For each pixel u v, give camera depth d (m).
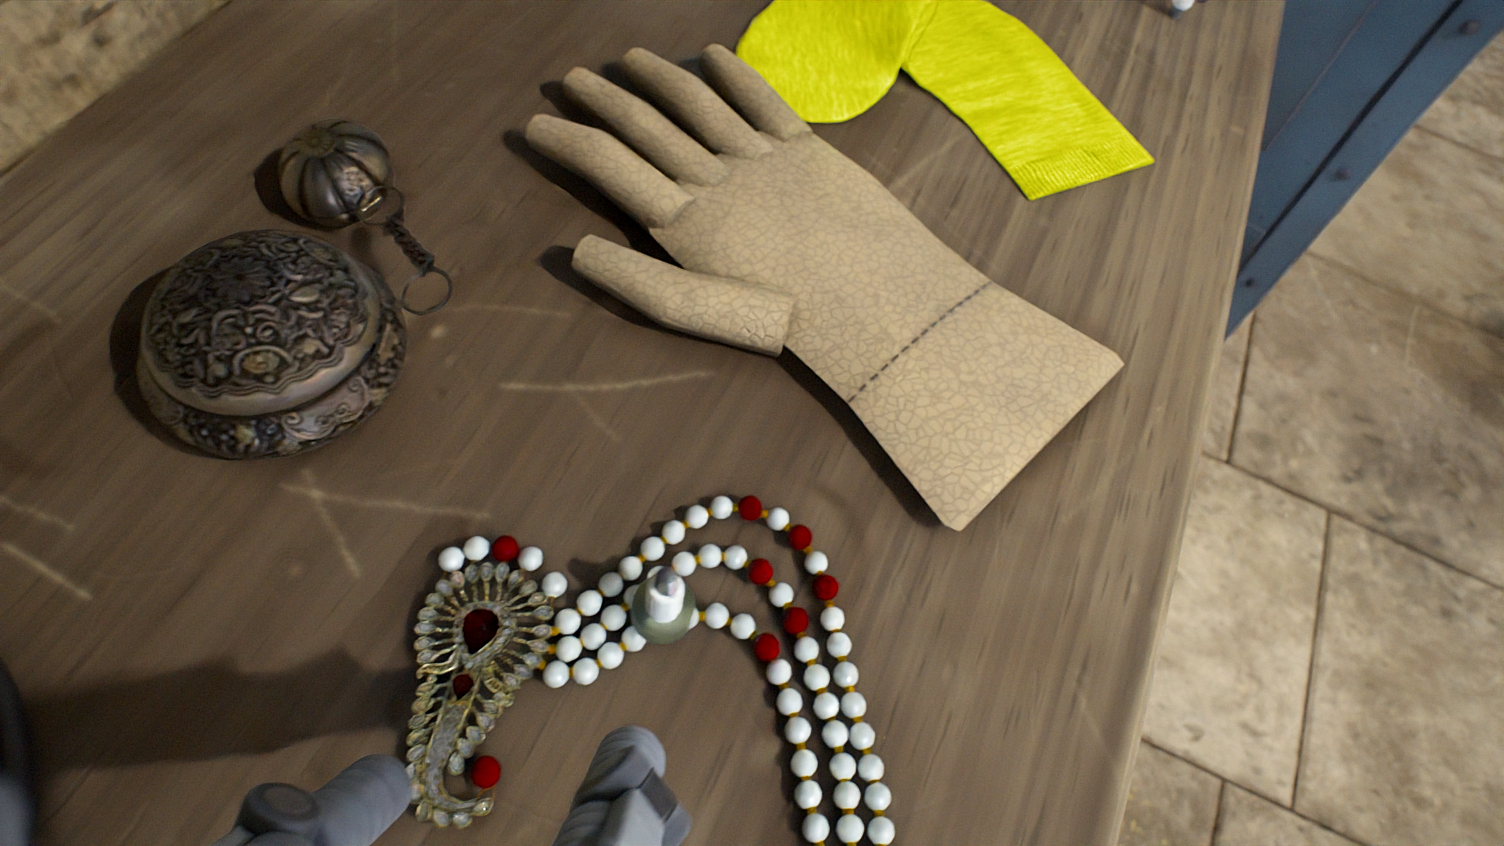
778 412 0.360
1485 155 1.986
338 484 0.323
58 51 0.384
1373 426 1.537
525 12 0.469
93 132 0.395
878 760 0.288
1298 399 1.548
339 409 0.305
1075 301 0.408
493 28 0.459
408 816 0.271
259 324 0.287
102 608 0.291
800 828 0.282
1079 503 0.354
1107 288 0.414
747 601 0.318
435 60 0.442
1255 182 0.761
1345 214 1.814
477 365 0.355
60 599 0.291
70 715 0.274
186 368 0.285
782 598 0.312
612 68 0.454
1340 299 1.686
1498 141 2.011
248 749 0.275
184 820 0.263
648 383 0.360
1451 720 1.274
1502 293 1.751
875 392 0.352
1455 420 1.566
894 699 0.306
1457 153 1.970
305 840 0.174
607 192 0.389
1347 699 1.274
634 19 0.476
